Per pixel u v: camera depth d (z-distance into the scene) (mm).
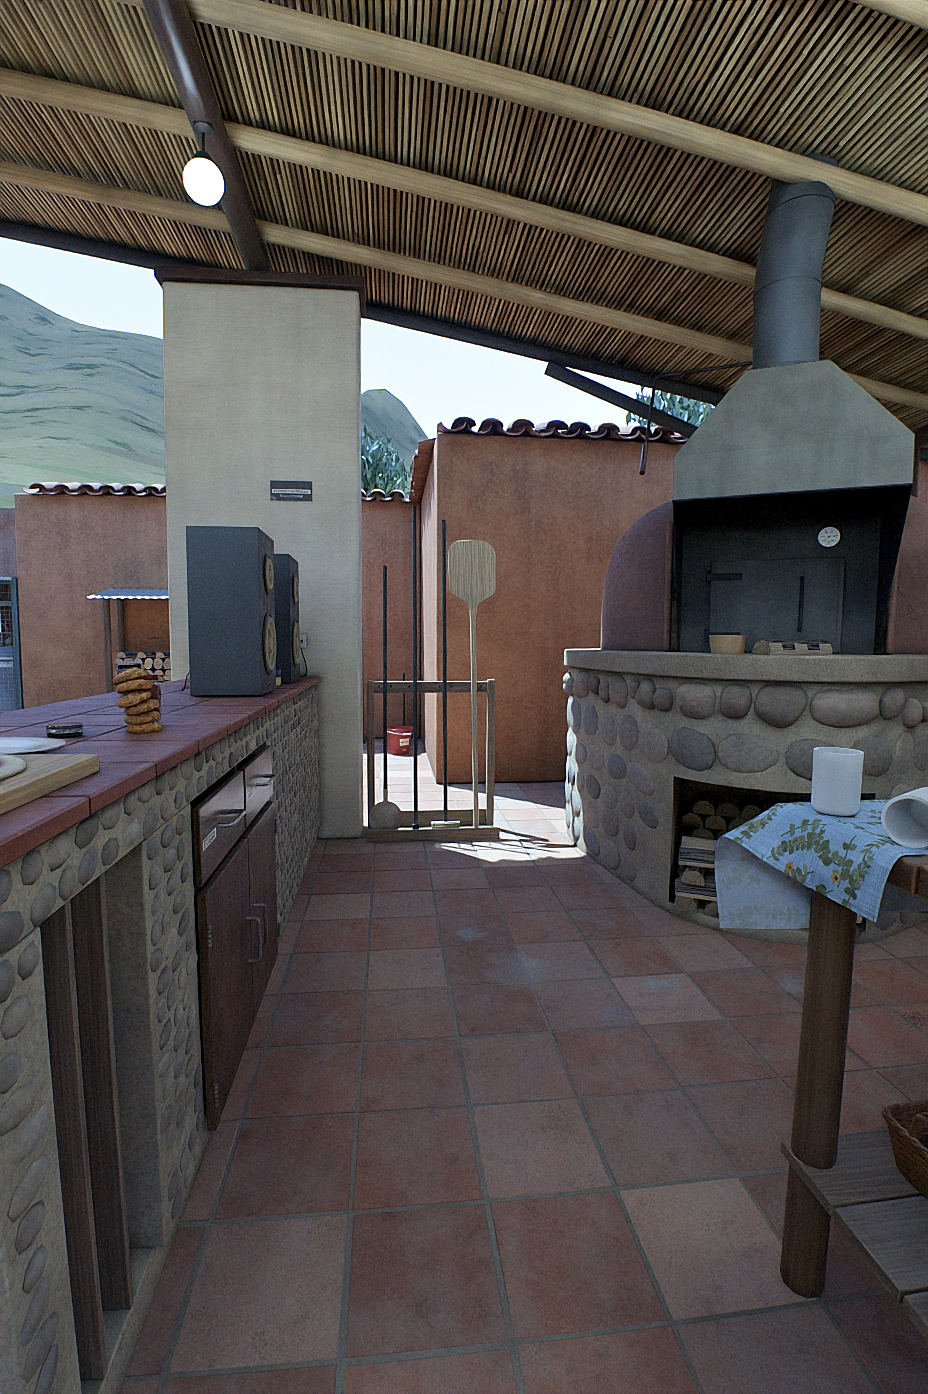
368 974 2203
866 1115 1523
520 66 2165
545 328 3867
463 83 2141
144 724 1363
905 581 2753
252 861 1762
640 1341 1017
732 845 1140
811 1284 1079
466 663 5109
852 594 2622
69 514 6998
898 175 2288
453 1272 1139
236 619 2229
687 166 2451
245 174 2951
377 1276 1129
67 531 7011
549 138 2443
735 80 2069
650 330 3484
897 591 2746
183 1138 1193
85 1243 861
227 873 1489
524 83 2131
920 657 2358
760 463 2279
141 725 1358
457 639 5084
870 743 2339
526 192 2759
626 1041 1830
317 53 2262
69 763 892
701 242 2870
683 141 2228
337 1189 1319
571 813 3699
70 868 790
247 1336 1021
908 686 2392
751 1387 944
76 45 2353
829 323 3270
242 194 2816
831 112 2097
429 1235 1213
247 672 2249
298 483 3507
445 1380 960
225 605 2221
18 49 2409
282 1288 1104
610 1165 1384
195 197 2409
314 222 3230
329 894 2909
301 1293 1096
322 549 3556
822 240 2348
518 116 2367
